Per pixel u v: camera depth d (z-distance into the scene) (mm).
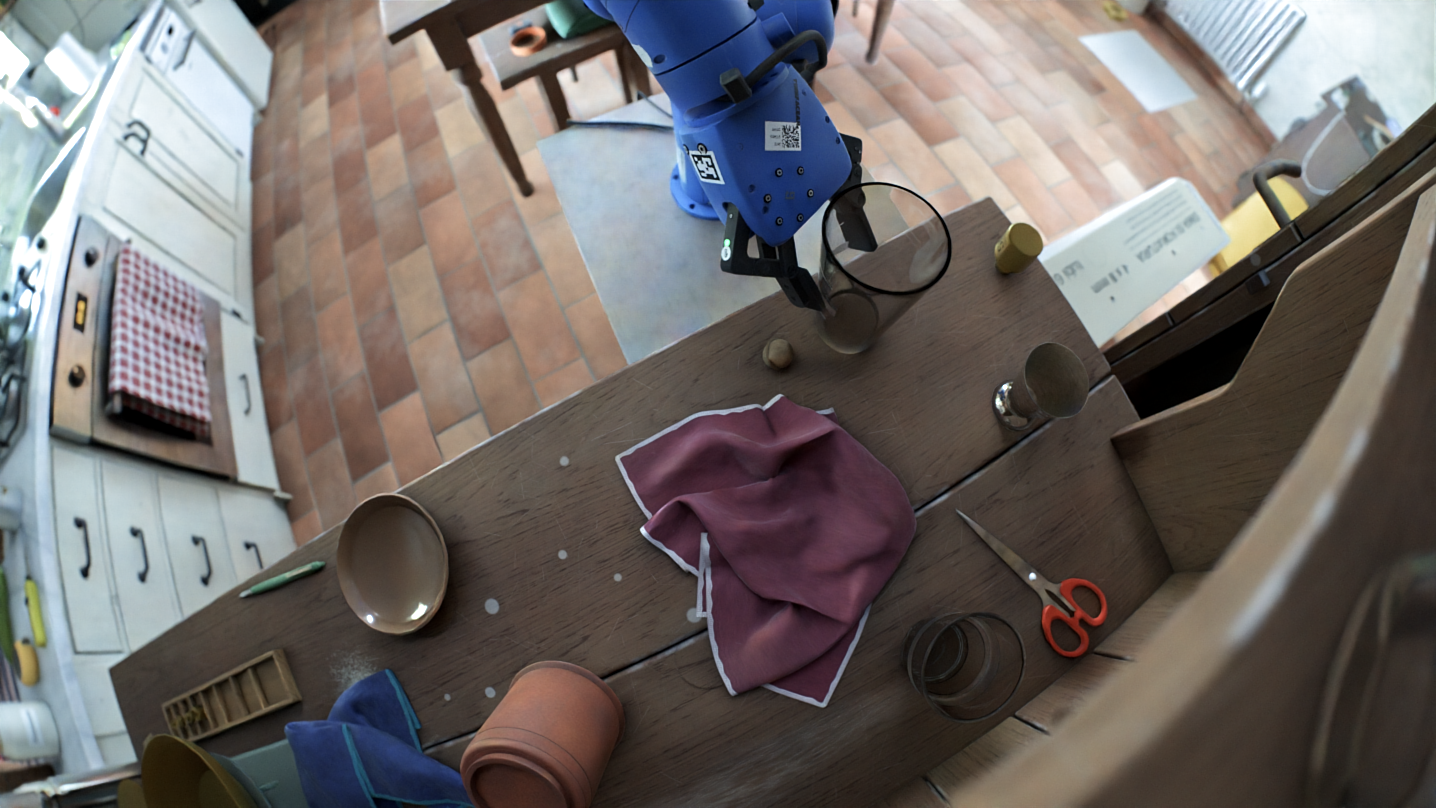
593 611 419
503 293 1470
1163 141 1658
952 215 515
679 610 419
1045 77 1728
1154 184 1589
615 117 748
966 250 504
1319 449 69
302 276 1516
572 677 358
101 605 506
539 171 1586
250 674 376
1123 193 1570
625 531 437
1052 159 1599
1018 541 428
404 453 1348
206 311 1119
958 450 451
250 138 1736
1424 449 55
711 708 397
